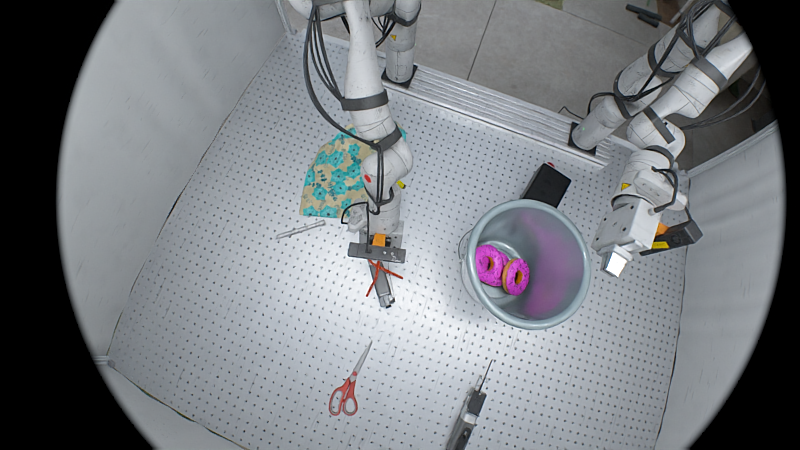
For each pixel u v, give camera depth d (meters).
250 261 0.887
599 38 2.430
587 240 0.996
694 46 0.452
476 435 0.793
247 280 0.870
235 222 0.918
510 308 0.865
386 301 0.852
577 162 1.084
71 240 0.580
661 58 0.594
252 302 0.853
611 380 0.863
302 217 0.941
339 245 0.925
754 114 2.400
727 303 0.781
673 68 0.618
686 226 0.440
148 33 0.631
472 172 1.036
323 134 1.034
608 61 2.355
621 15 2.565
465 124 1.092
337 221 0.947
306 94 1.077
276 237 0.905
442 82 1.092
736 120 2.332
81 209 0.597
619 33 2.483
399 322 0.872
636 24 2.550
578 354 0.881
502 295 0.914
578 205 1.032
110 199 0.682
